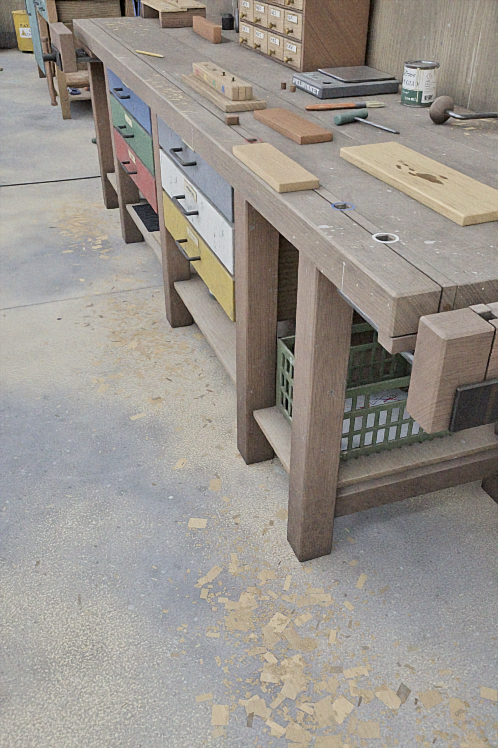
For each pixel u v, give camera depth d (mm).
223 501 1864
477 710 1380
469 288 969
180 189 2092
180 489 1901
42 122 5212
